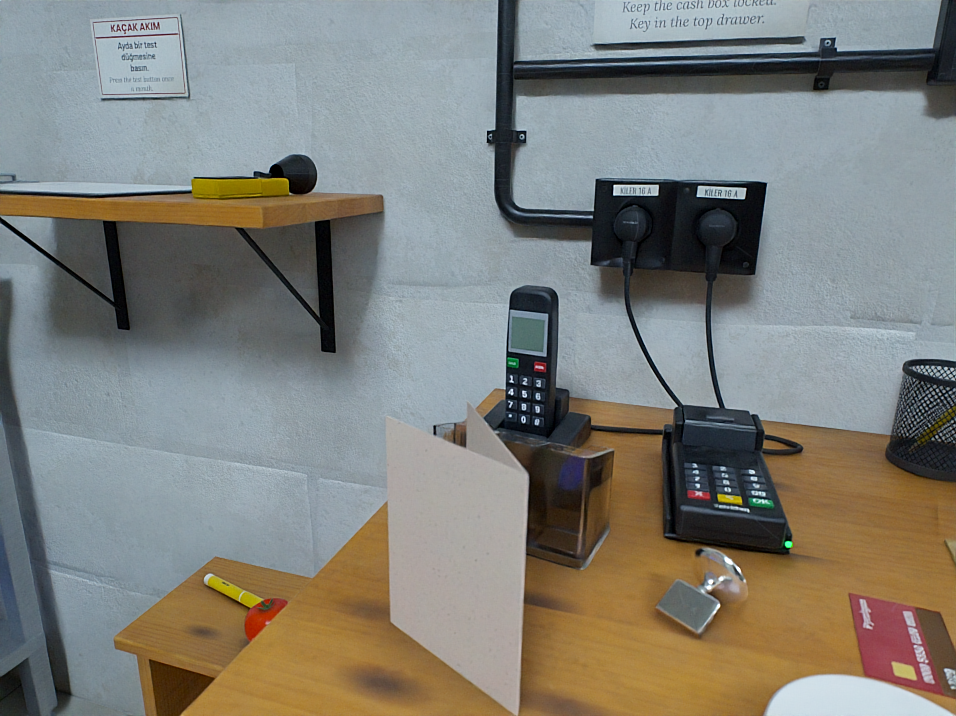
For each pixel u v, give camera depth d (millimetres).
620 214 701
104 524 1194
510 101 762
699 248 707
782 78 694
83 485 1184
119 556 1204
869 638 421
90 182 1004
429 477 372
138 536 1174
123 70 929
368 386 947
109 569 1222
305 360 969
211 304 995
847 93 679
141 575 1199
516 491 326
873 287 718
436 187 840
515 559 336
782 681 386
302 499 1037
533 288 648
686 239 709
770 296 753
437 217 850
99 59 937
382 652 404
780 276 744
